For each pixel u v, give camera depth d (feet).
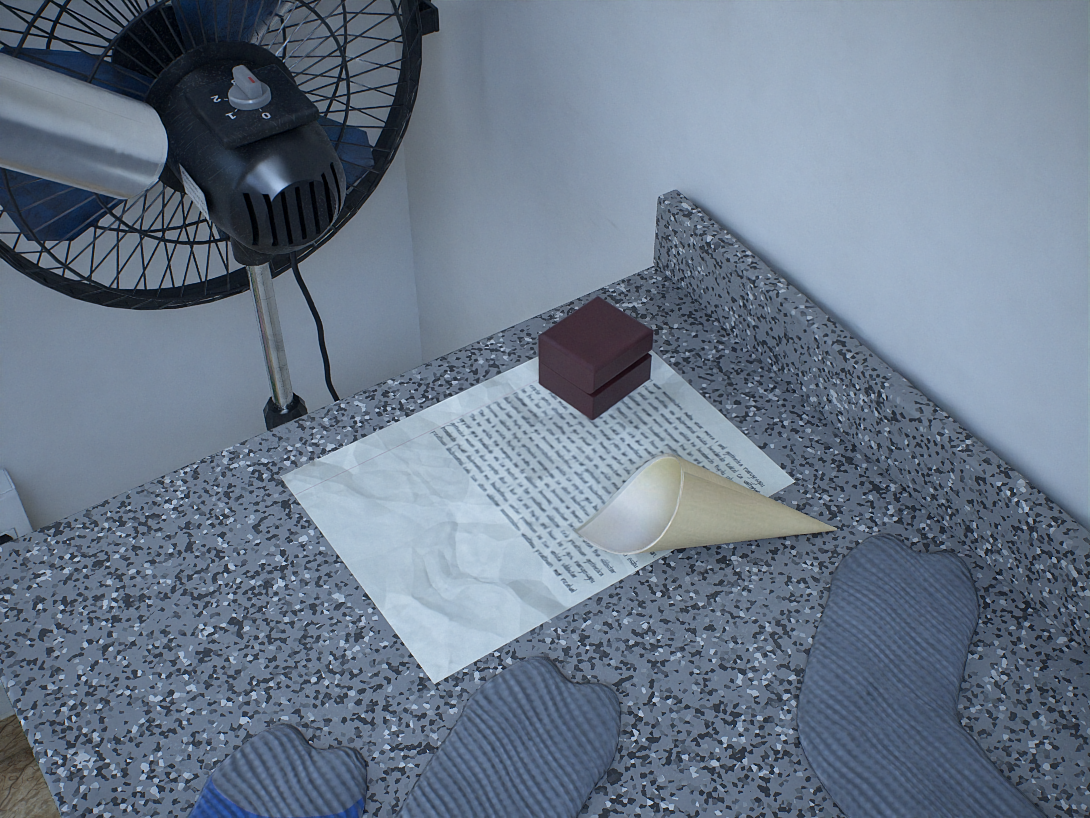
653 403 3.368
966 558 3.029
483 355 3.491
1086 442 2.751
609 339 3.281
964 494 2.983
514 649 2.858
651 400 3.375
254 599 2.948
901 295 3.061
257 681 2.802
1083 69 2.399
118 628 2.895
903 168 2.892
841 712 2.708
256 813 2.552
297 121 3.444
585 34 3.768
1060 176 2.538
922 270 2.968
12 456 5.064
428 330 5.774
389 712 2.751
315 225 3.590
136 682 2.800
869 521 3.104
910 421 3.044
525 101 4.222
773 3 3.040
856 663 2.788
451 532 3.079
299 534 3.076
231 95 3.447
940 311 2.971
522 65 4.147
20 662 2.834
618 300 3.642
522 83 4.193
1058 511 2.822
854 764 2.628
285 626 2.899
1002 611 2.927
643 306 3.625
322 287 5.411
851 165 3.032
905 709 2.712
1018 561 2.917
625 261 4.082
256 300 4.132
